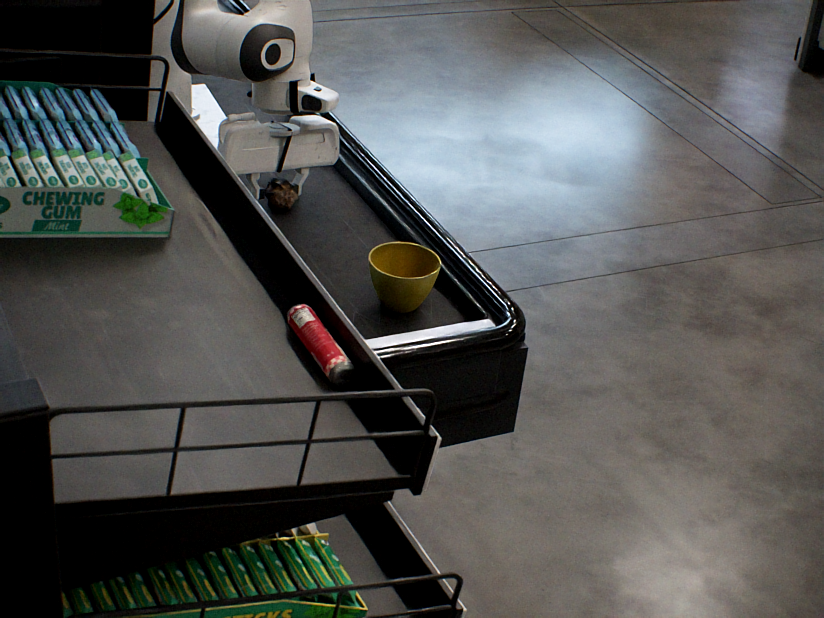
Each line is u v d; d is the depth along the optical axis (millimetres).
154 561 918
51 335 1022
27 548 818
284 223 2157
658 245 4115
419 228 2176
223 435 972
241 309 1133
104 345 1030
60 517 863
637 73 5281
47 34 1396
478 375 1948
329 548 1100
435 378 1913
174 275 1153
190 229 1234
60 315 1050
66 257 1130
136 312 1085
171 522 908
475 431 2011
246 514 935
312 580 1061
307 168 2208
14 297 1054
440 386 1925
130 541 899
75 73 1443
